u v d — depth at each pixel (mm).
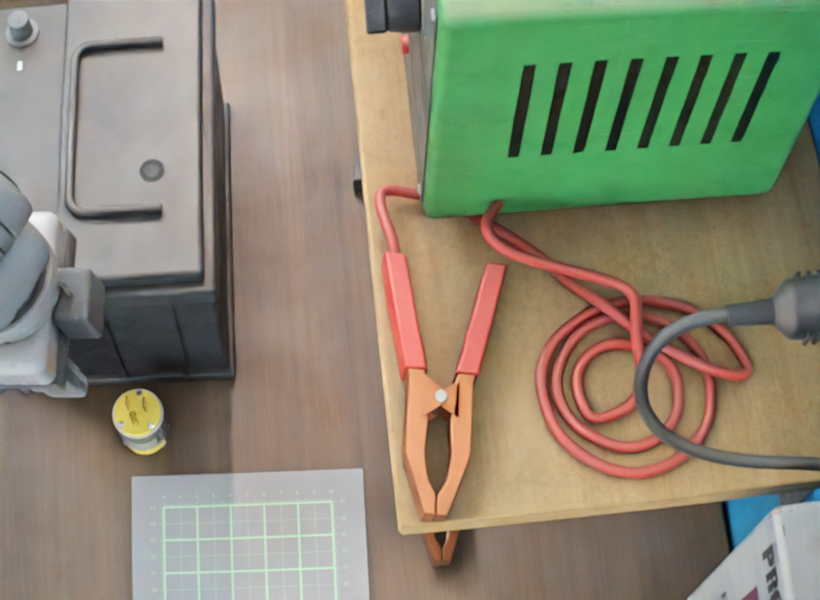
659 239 854
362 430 1165
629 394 817
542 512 791
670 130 770
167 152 1040
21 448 1147
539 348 826
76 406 1163
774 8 672
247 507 1134
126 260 1008
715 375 812
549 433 807
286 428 1163
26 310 801
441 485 794
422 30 736
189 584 1109
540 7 663
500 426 808
